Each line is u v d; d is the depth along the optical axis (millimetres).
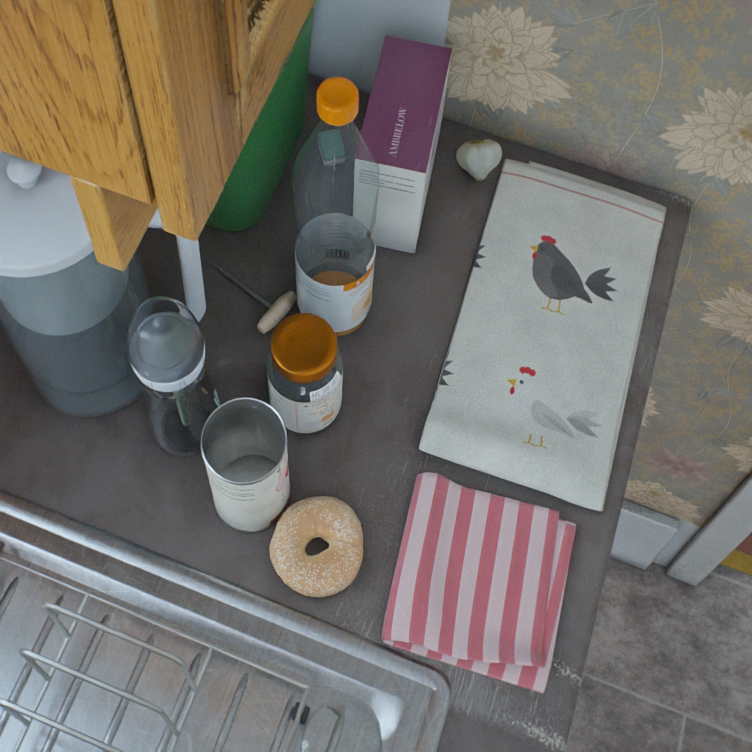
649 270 1048
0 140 496
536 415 964
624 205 1075
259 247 1047
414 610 862
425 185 985
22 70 442
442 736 842
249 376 982
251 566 899
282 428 844
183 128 447
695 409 1420
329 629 874
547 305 1020
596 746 1730
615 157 1088
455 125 1128
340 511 896
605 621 1825
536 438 945
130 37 402
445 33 1037
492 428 949
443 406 962
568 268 1040
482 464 934
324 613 883
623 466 955
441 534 902
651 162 1075
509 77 1052
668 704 1765
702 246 1150
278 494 871
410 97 979
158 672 860
